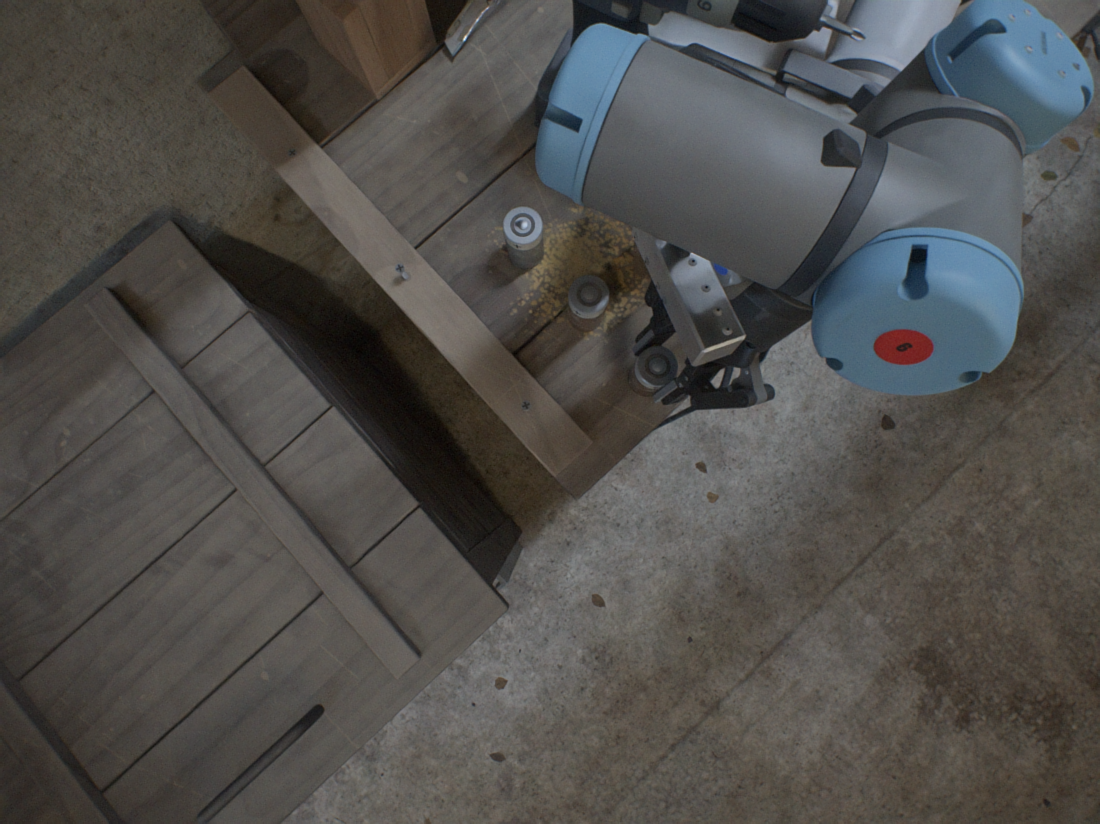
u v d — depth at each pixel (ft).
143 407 2.007
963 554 4.201
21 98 1.588
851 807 3.995
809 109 0.689
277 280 3.047
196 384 2.015
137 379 2.020
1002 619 4.141
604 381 1.740
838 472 4.287
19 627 1.918
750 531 4.241
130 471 1.979
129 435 1.995
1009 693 4.077
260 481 1.918
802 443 4.318
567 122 0.717
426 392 4.401
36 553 1.948
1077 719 4.049
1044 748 4.028
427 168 1.834
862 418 4.336
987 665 4.102
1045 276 4.457
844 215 0.657
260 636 1.905
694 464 4.308
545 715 4.097
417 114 1.857
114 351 2.034
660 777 4.035
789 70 1.219
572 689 4.117
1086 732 4.038
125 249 2.213
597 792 4.028
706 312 1.010
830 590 4.181
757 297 1.108
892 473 4.282
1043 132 0.754
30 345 2.040
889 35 1.232
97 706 1.883
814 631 4.146
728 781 4.027
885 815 3.986
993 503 4.245
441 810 4.026
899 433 4.318
